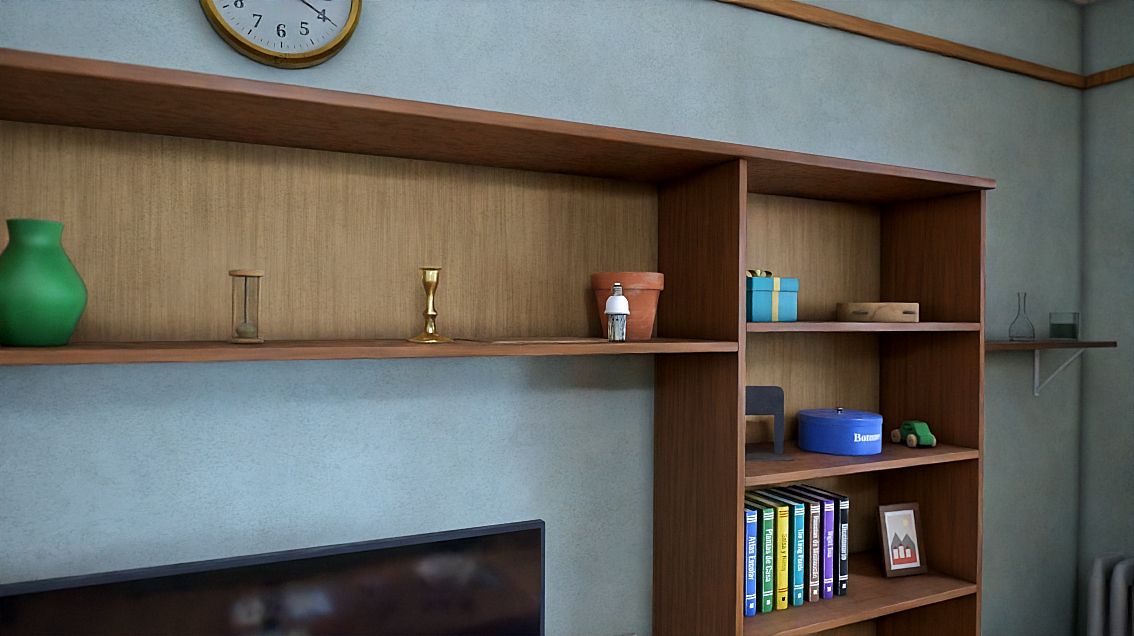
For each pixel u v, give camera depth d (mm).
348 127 1227
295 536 1396
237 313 1339
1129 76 2342
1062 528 2455
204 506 1328
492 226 1553
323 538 1419
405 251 1473
